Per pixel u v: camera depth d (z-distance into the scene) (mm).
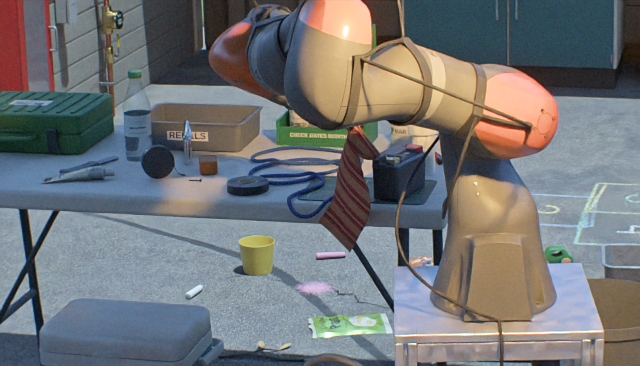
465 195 3100
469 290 3057
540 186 6195
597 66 7614
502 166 3142
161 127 3913
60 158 3892
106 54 7349
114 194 3598
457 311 3110
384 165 3464
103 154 3914
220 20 8681
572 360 3401
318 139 3914
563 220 5791
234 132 3872
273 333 4847
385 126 7118
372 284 5224
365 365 4594
